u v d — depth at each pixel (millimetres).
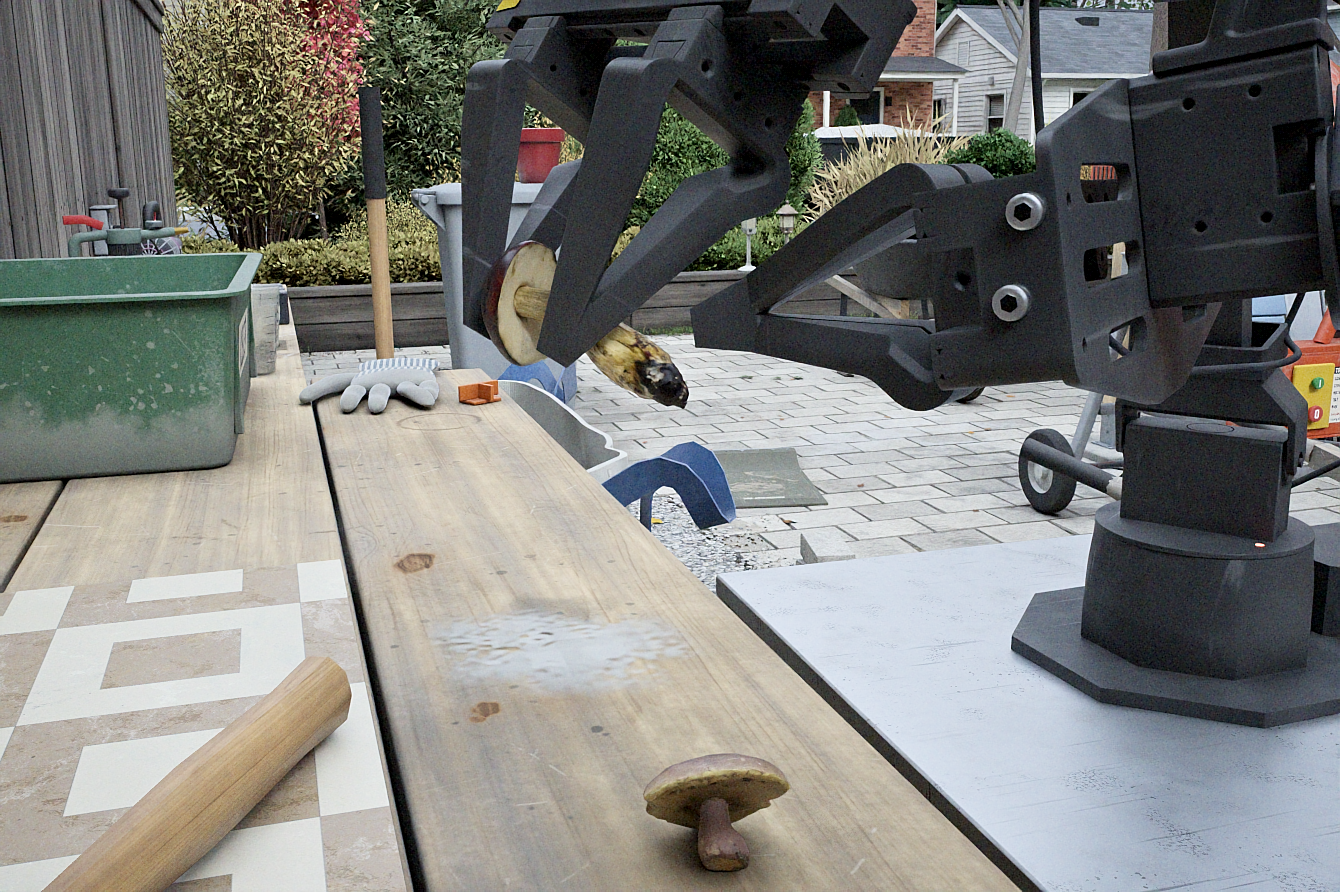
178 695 620
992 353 218
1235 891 536
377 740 576
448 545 859
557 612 732
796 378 6071
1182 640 732
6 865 473
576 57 376
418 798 523
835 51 311
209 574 798
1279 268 248
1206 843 573
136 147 4841
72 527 910
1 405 1011
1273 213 246
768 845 485
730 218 329
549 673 647
